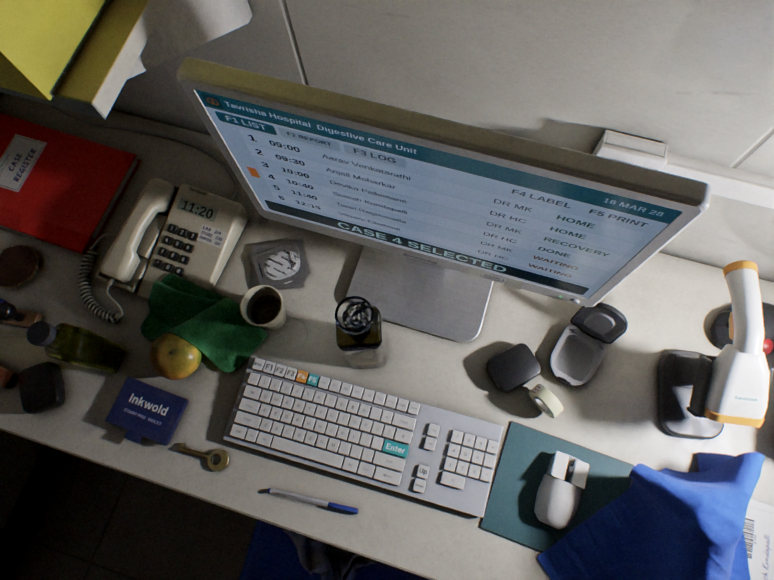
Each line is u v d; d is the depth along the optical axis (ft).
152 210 3.067
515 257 2.224
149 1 1.607
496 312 3.038
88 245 3.186
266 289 2.897
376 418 2.810
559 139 2.456
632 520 2.640
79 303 3.133
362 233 2.487
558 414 2.859
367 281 3.077
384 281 3.074
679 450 2.785
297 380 2.879
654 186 1.526
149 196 3.091
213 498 2.786
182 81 1.722
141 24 1.601
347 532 2.717
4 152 3.376
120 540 5.024
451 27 2.033
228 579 4.896
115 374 3.000
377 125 1.627
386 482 2.744
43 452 5.010
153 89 3.148
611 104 2.155
